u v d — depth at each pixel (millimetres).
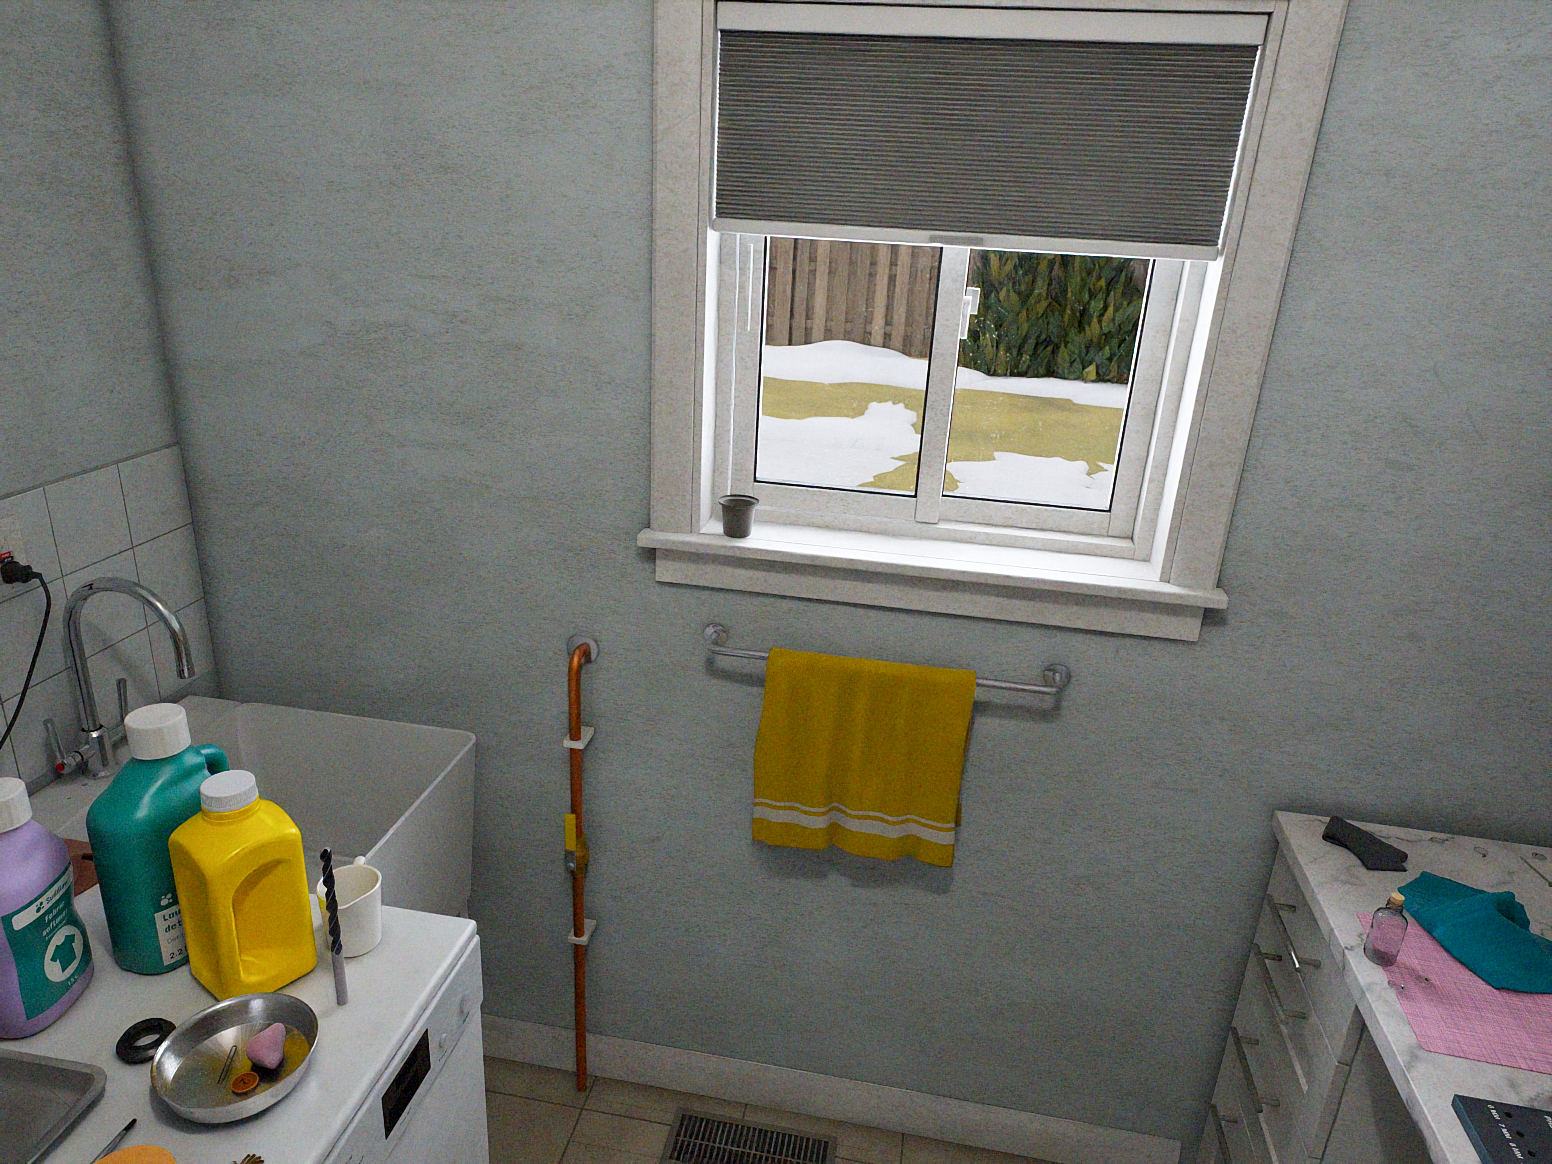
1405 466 1574
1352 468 1588
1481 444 1546
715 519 1887
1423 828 1769
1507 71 1384
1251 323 1528
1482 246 1458
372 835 2045
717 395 1823
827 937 2065
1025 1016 2048
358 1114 1068
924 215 1592
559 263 1690
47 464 1654
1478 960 1408
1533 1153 1127
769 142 1592
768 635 1857
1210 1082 2025
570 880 2128
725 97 1578
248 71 1670
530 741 2026
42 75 1575
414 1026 1178
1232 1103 1875
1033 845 1912
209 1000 1170
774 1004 2148
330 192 1715
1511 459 1546
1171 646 1735
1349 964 1418
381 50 1623
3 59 1511
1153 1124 2084
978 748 1863
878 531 1859
